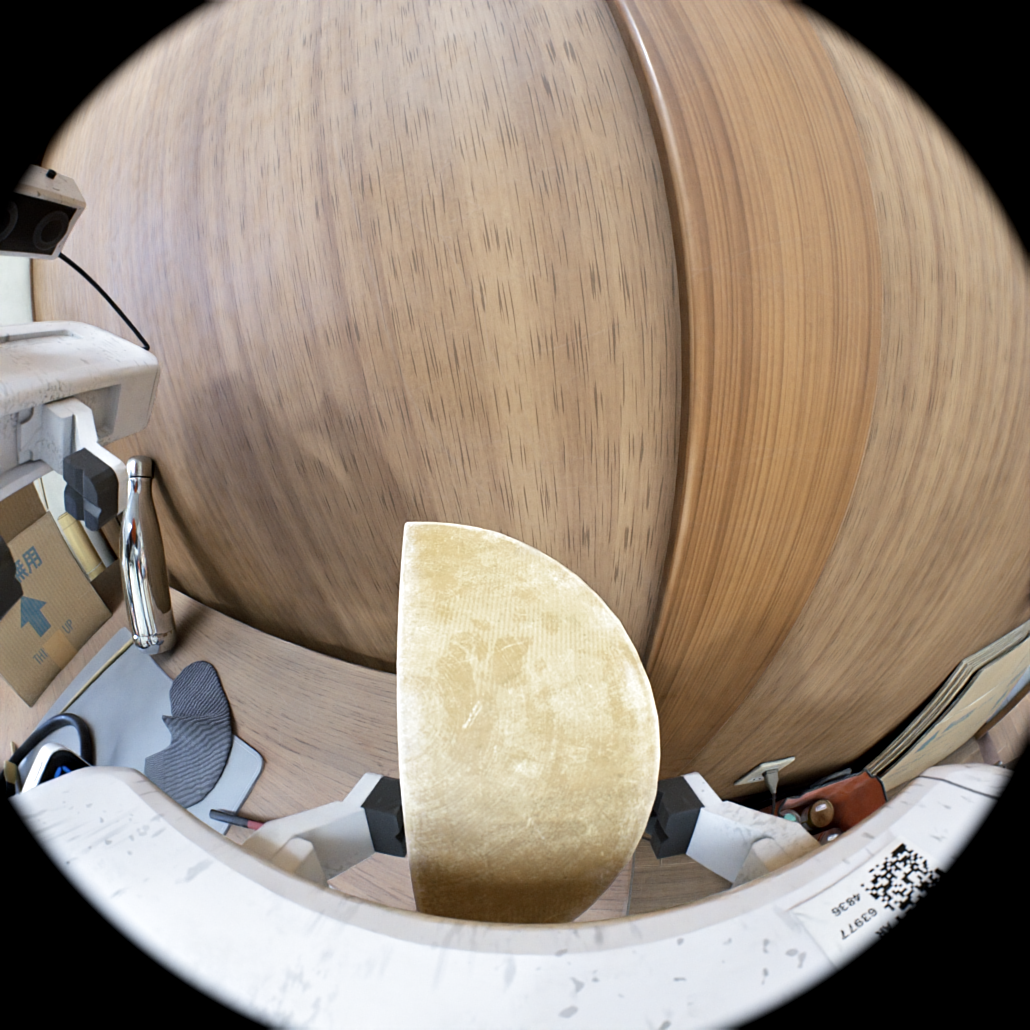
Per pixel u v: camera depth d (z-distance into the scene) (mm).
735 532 147
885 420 104
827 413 105
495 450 174
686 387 128
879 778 215
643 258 112
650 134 78
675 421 144
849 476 114
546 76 69
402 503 206
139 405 84
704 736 263
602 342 135
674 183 81
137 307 172
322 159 104
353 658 348
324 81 71
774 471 126
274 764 170
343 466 203
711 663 200
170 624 268
